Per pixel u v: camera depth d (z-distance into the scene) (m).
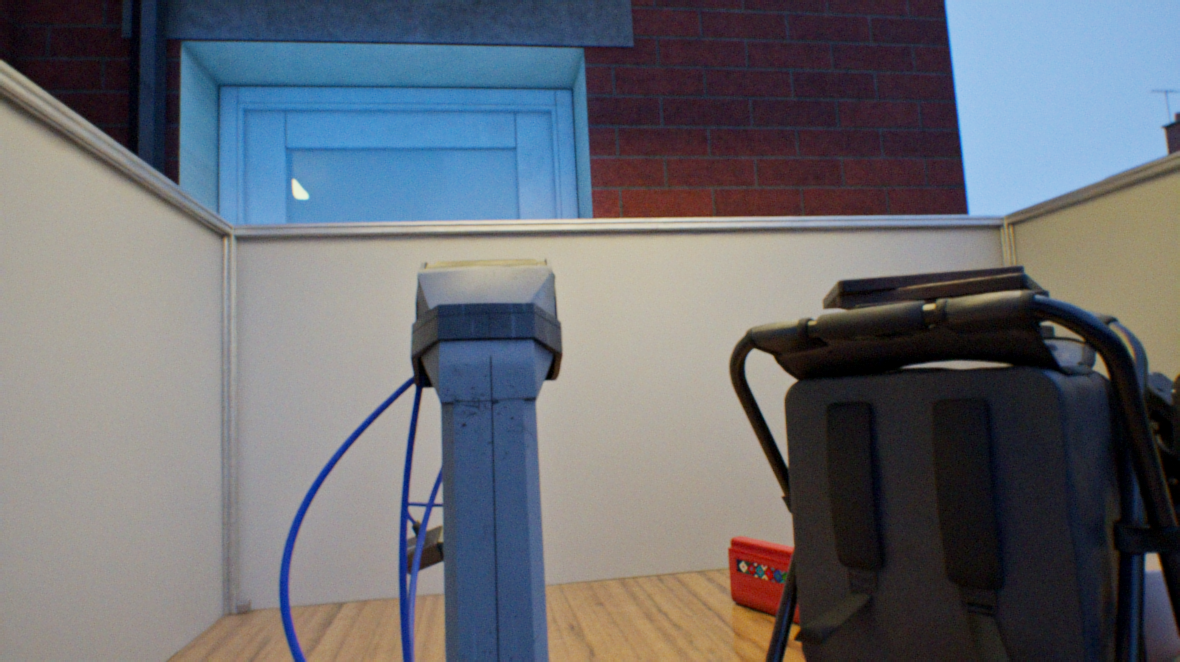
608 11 1.622
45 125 0.735
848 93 1.692
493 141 1.798
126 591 0.865
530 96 1.802
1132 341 0.643
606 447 1.315
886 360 0.675
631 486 1.315
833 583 0.682
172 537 0.998
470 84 1.770
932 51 1.737
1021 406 0.560
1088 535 0.539
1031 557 0.551
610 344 1.336
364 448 1.253
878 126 1.694
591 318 1.336
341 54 1.584
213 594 1.136
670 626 1.014
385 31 1.543
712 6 1.664
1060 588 0.536
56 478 0.733
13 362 0.672
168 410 1.002
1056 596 0.537
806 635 0.656
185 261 1.079
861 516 0.647
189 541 1.054
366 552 1.236
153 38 1.397
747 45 1.667
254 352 1.243
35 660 0.685
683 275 1.370
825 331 0.634
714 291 1.376
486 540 0.335
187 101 1.511
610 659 0.898
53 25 1.448
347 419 1.254
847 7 1.715
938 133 1.716
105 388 0.836
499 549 0.334
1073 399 0.556
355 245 1.287
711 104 1.638
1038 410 0.551
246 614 1.175
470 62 1.655
